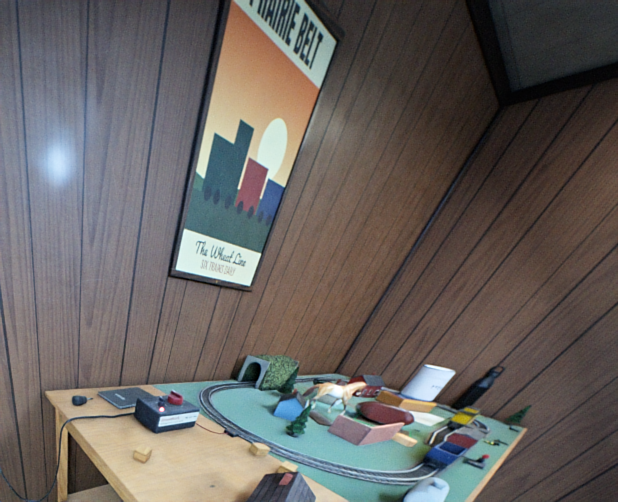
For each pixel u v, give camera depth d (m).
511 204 1.328
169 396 0.803
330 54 0.796
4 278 0.723
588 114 1.137
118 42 0.583
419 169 1.269
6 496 1.168
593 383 1.249
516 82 1.215
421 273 1.620
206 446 0.756
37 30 0.523
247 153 0.841
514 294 1.373
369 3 0.775
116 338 0.992
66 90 0.586
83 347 0.948
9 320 0.786
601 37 0.996
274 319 1.375
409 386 1.401
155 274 0.925
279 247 1.124
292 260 1.202
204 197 0.853
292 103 0.822
